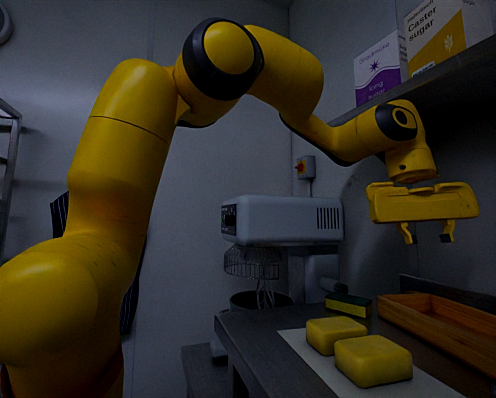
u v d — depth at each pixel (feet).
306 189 4.720
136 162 0.994
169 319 4.133
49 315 0.646
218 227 4.597
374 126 1.667
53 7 4.181
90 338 0.753
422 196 1.738
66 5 4.251
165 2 4.835
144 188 1.031
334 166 4.029
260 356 1.425
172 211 4.372
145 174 1.027
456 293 2.214
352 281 3.548
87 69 4.226
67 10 4.246
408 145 1.765
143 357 3.942
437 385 1.191
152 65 1.082
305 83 1.384
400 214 1.716
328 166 4.166
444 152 2.518
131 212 1.084
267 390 1.146
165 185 4.391
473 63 1.541
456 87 1.822
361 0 3.679
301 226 3.077
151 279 4.124
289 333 1.711
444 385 1.192
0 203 3.383
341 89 3.974
